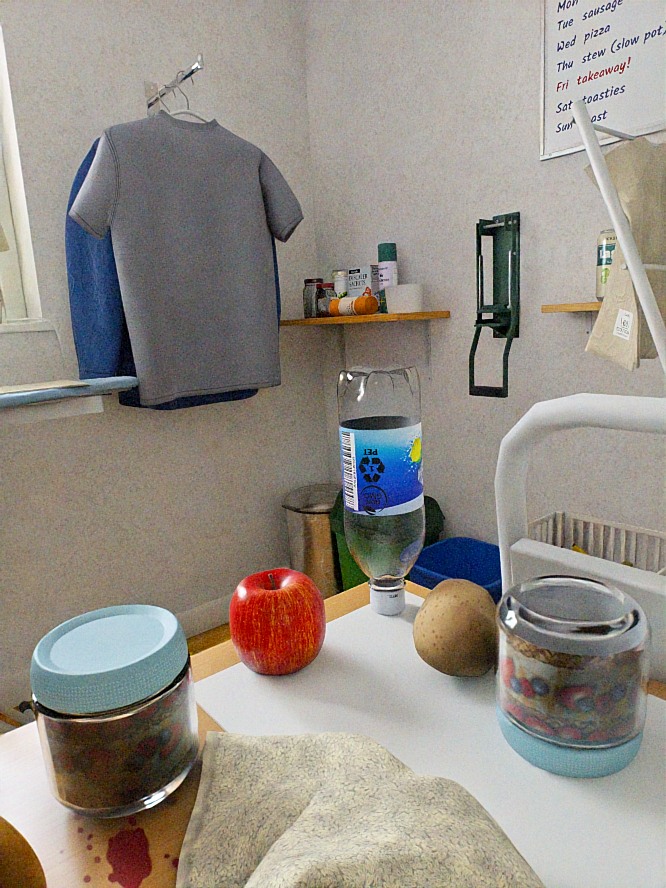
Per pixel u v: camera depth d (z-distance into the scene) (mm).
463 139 1600
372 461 489
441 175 1675
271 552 2191
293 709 415
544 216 1462
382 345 1974
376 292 1854
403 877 224
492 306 1554
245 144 1672
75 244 1558
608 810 316
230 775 351
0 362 1558
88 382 1460
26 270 1653
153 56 1705
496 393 1547
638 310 781
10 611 1648
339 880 219
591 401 421
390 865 226
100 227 1458
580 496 1518
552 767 340
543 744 339
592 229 1377
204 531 2004
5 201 1657
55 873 299
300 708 416
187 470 1937
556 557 467
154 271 1551
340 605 567
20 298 1711
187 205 1580
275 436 2139
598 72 1297
